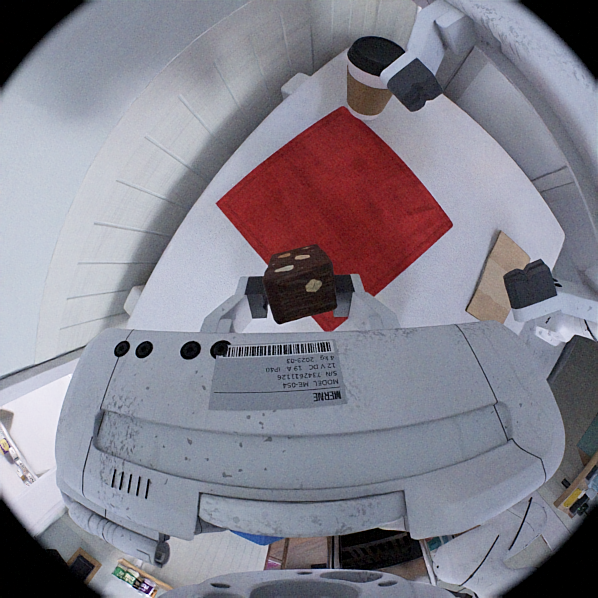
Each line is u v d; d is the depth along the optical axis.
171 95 0.182
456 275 0.269
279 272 0.109
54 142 0.104
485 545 0.159
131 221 0.278
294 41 0.235
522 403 0.054
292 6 0.163
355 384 0.069
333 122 0.259
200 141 0.286
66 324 0.249
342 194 0.269
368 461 0.053
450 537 1.151
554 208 0.587
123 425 0.057
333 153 0.264
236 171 0.278
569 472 0.413
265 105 0.333
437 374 0.069
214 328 0.096
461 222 0.261
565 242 0.642
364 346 0.079
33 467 0.471
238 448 0.056
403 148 0.258
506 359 0.069
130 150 0.195
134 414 0.058
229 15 0.132
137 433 0.056
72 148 0.128
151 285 0.304
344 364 0.074
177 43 0.129
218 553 0.856
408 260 0.271
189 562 0.684
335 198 0.270
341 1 0.189
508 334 0.077
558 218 0.596
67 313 0.243
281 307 0.105
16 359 0.160
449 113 0.243
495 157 0.243
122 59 0.100
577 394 0.664
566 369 0.841
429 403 0.062
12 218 0.101
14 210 0.100
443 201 0.261
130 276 0.354
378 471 0.050
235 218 0.282
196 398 0.065
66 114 0.096
